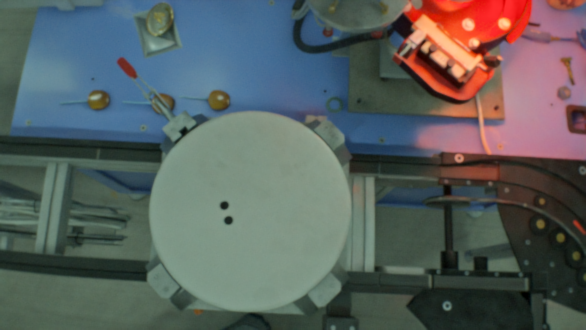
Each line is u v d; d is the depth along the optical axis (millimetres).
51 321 1704
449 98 765
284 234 764
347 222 771
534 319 865
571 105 1051
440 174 931
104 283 1741
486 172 932
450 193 968
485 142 1010
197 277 747
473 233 1803
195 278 746
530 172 934
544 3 1119
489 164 941
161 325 1709
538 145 1031
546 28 1102
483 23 815
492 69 739
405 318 1726
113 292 1734
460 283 880
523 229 914
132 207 1810
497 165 944
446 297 862
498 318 854
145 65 1063
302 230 766
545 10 1114
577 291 886
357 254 915
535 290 882
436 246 1790
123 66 847
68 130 1025
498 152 1025
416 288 869
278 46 1078
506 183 936
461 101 764
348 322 829
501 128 1039
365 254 915
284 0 1107
